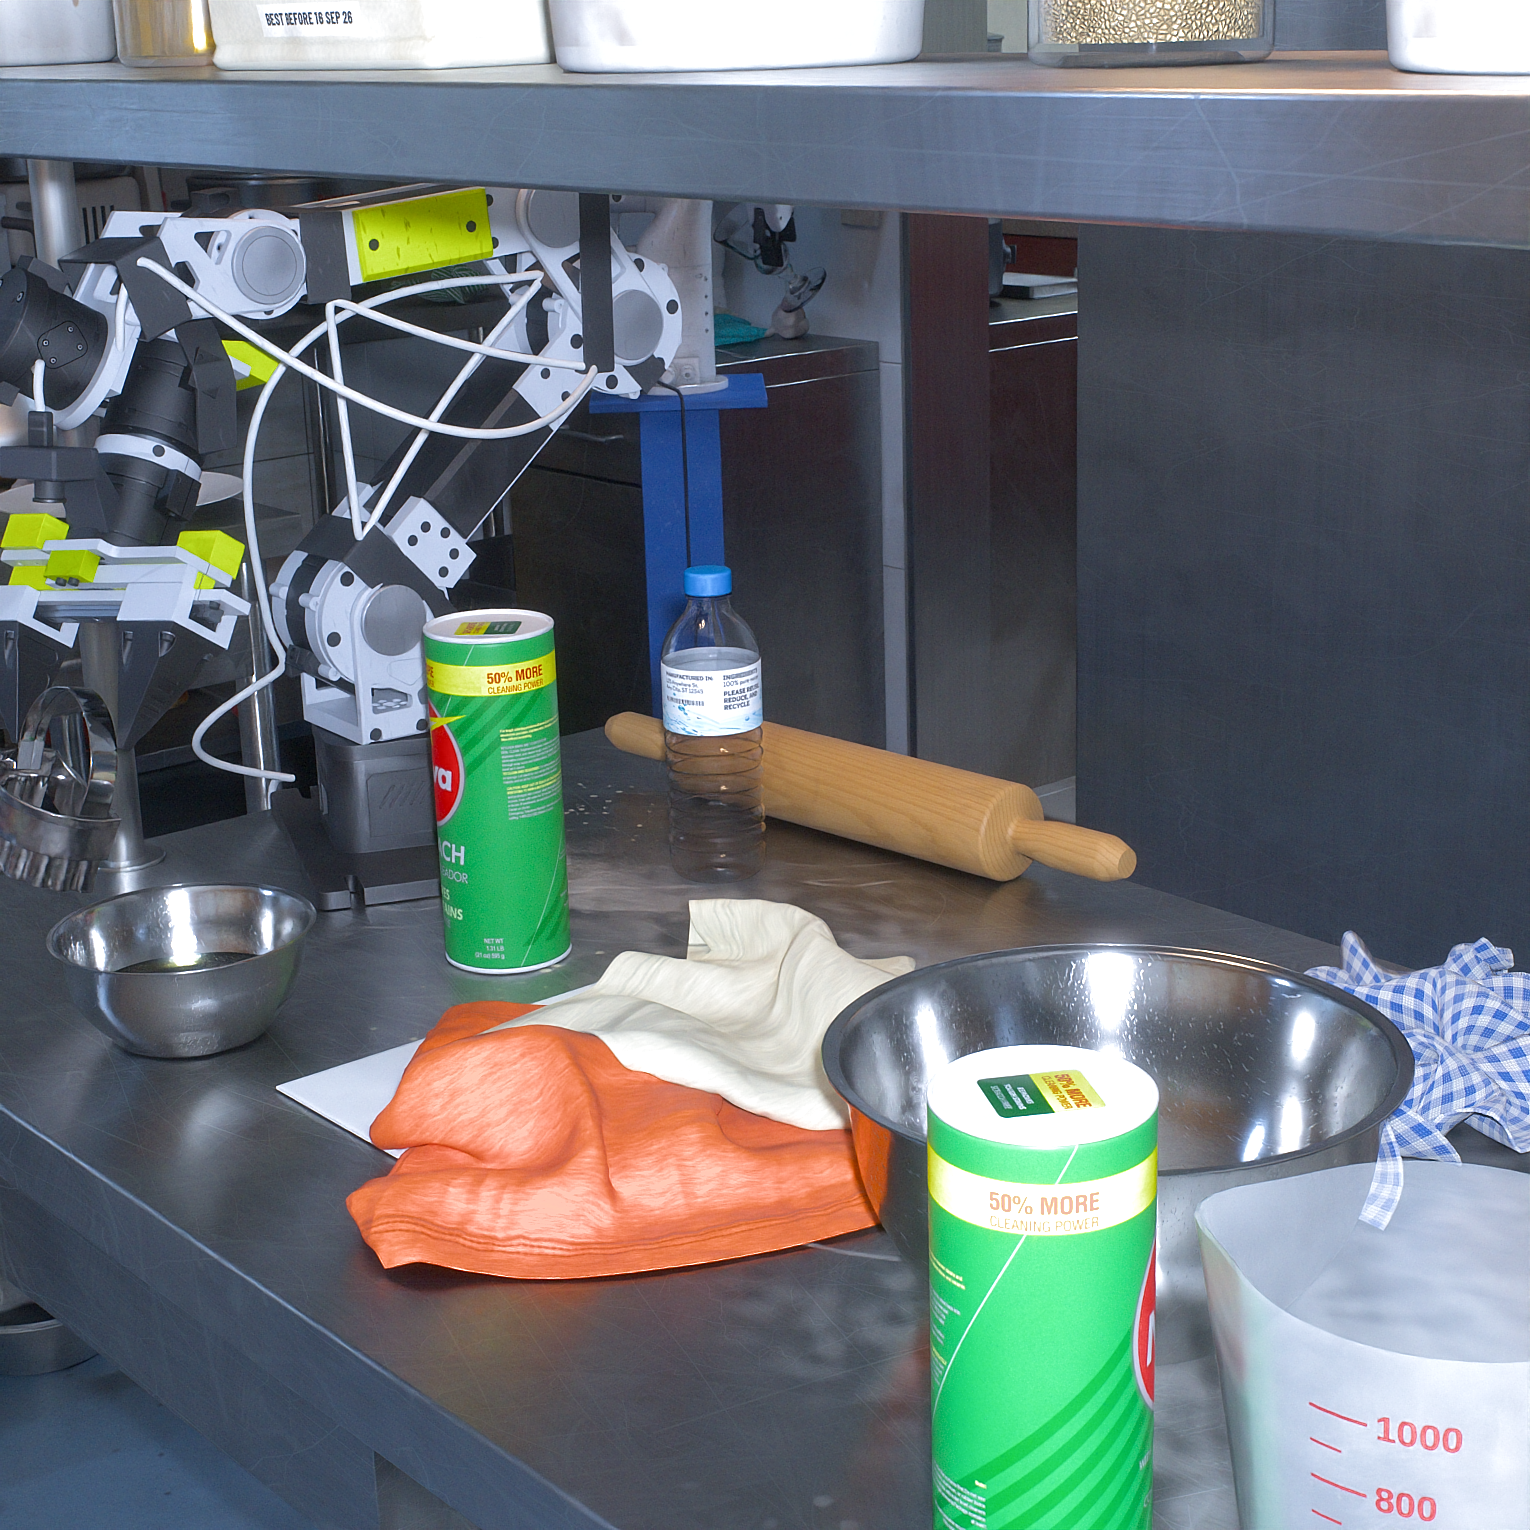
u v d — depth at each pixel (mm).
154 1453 2589
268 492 4885
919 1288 1001
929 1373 939
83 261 1360
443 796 1322
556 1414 919
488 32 908
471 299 4397
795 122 647
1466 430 2116
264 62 960
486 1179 1053
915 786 1468
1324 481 2237
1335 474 2227
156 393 1375
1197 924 1378
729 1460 887
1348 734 2275
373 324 4211
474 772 1306
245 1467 1239
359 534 1450
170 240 1345
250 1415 1222
